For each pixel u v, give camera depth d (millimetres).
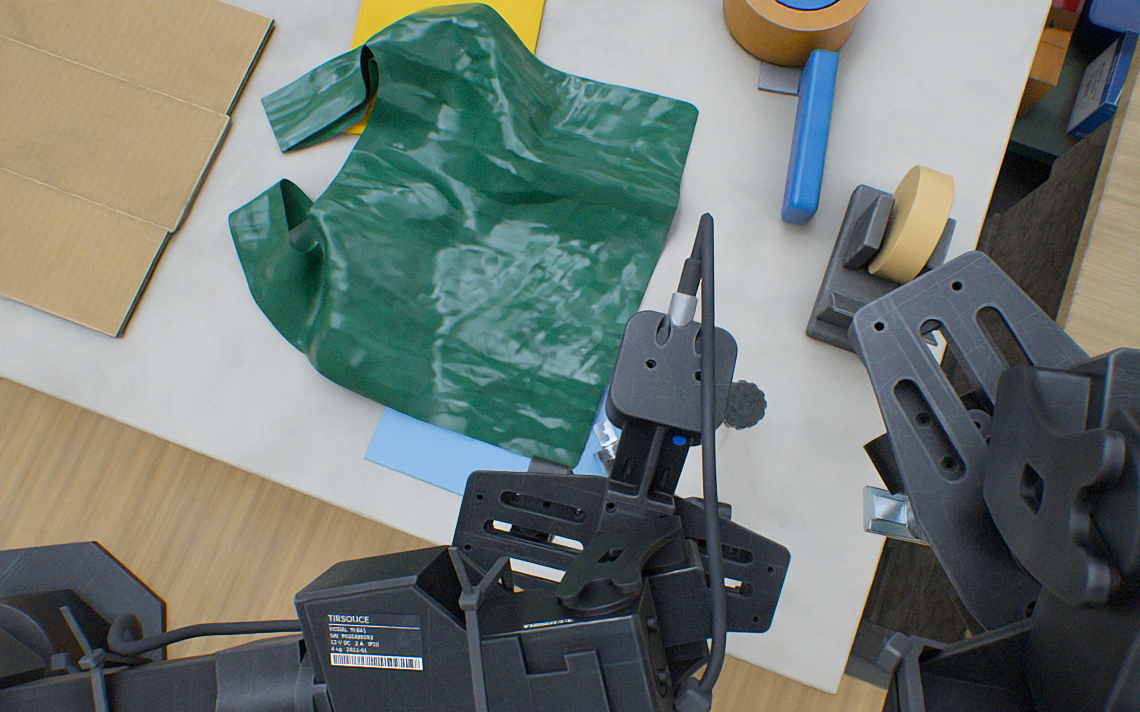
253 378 606
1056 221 897
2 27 648
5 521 708
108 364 607
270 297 598
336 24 657
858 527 586
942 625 811
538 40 654
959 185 633
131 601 688
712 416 311
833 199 630
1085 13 1297
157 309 615
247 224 608
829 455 595
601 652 250
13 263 614
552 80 642
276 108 641
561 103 639
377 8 654
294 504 711
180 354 609
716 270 620
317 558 703
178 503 711
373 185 608
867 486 324
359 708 264
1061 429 148
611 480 344
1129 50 1205
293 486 592
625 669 250
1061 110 1298
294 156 637
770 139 639
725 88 647
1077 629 136
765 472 593
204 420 600
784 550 366
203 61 643
